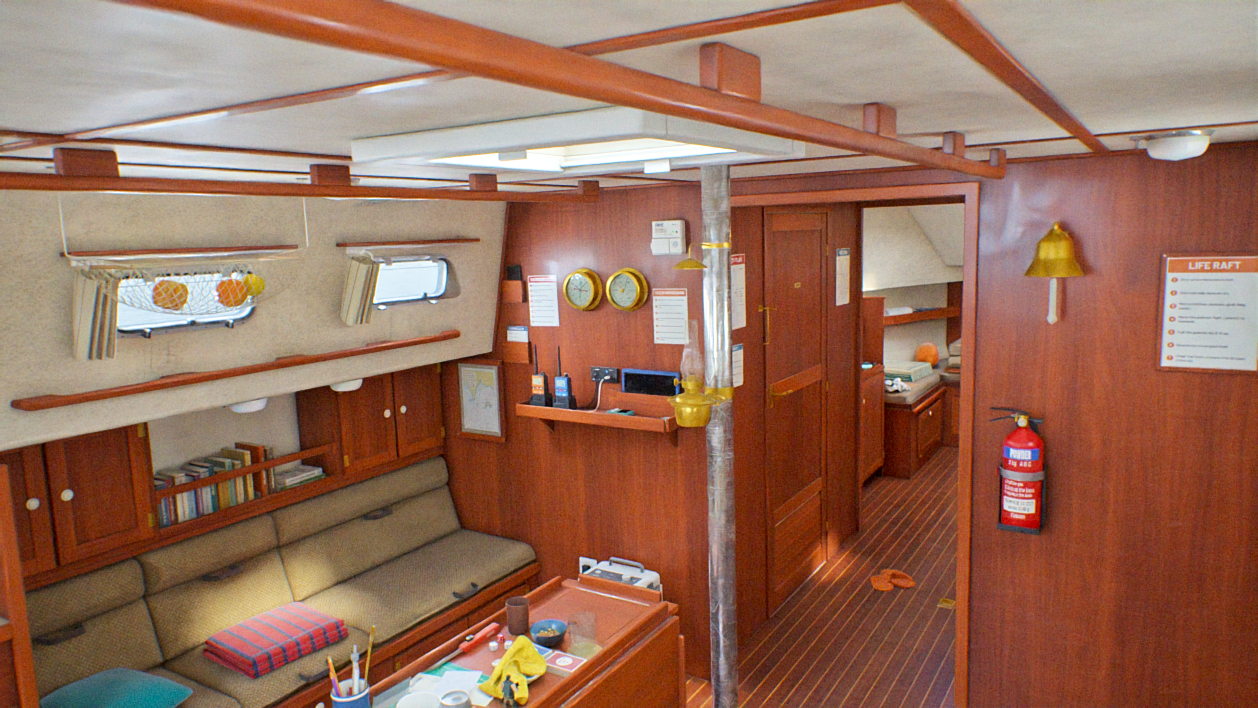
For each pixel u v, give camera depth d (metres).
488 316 3.646
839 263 4.462
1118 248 2.412
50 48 0.764
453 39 0.508
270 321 2.739
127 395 2.407
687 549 3.329
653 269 3.237
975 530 2.729
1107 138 1.996
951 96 1.227
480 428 3.825
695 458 3.252
